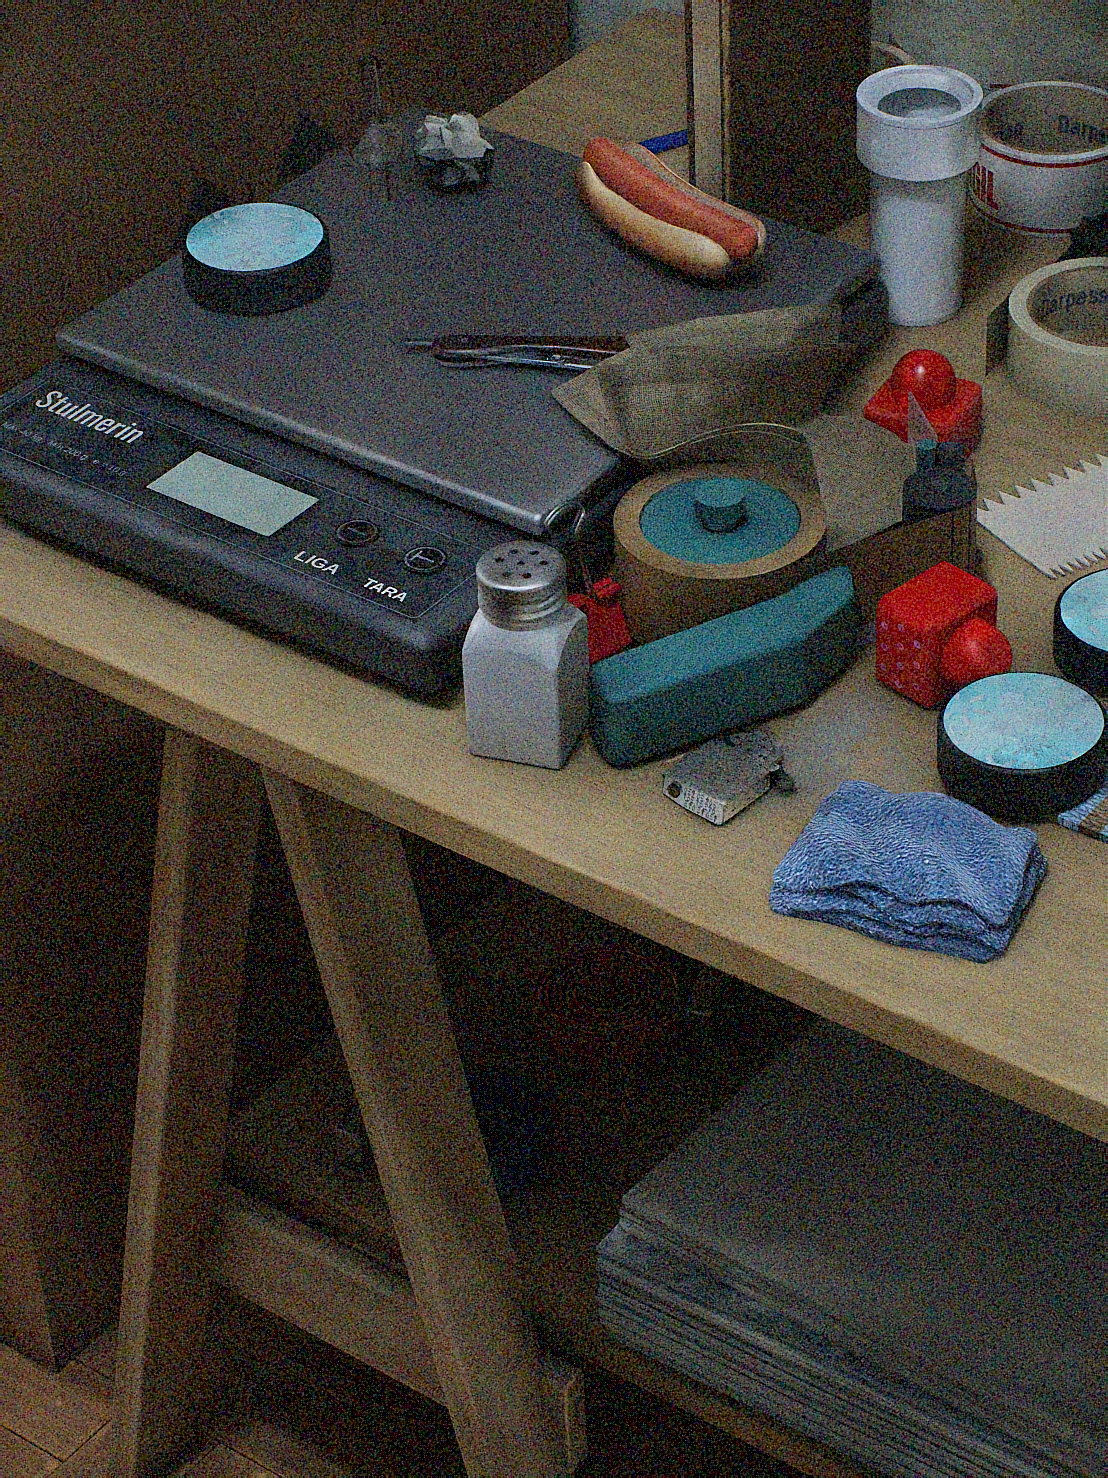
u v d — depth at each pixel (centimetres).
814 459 187.1
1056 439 188.4
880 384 193.3
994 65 220.0
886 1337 192.3
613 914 162.9
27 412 186.7
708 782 165.2
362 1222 214.0
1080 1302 193.6
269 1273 218.8
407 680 171.6
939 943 157.0
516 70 232.8
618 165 193.4
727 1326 198.4
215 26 207.7
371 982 190.1
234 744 173.8
